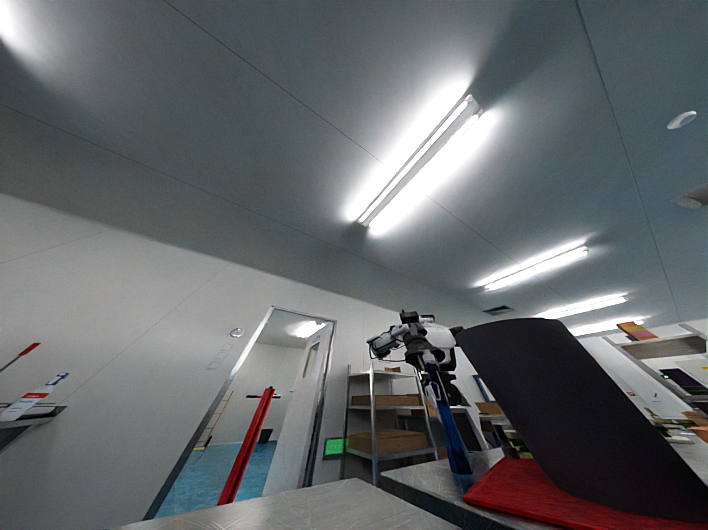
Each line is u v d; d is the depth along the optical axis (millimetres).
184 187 1541
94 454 986
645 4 826
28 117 1165
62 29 888
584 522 171
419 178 1460
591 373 269
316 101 1097
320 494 229
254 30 888
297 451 1551
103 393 1139
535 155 1330
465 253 2204
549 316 3671
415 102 1099
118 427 1082
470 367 3591
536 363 291
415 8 837
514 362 307
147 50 940
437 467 327
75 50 941
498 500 208
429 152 1283
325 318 2529
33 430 946
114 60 968
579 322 4055
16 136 1249
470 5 830
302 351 6065
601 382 260
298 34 897
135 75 1013
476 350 367
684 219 1785
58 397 1049
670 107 1112
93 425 1044
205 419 1285
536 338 313
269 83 1036
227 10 843
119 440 1054
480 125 1188
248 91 1063
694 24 869
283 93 1069
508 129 1205
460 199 1620
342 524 173
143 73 1006
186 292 1818
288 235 1979
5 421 748
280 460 1722
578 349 300
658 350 1413
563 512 186
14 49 940
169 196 1609
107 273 1589
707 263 2340
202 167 1409
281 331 4663
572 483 220
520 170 1416
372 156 1340
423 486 252
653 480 191
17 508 807
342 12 846
